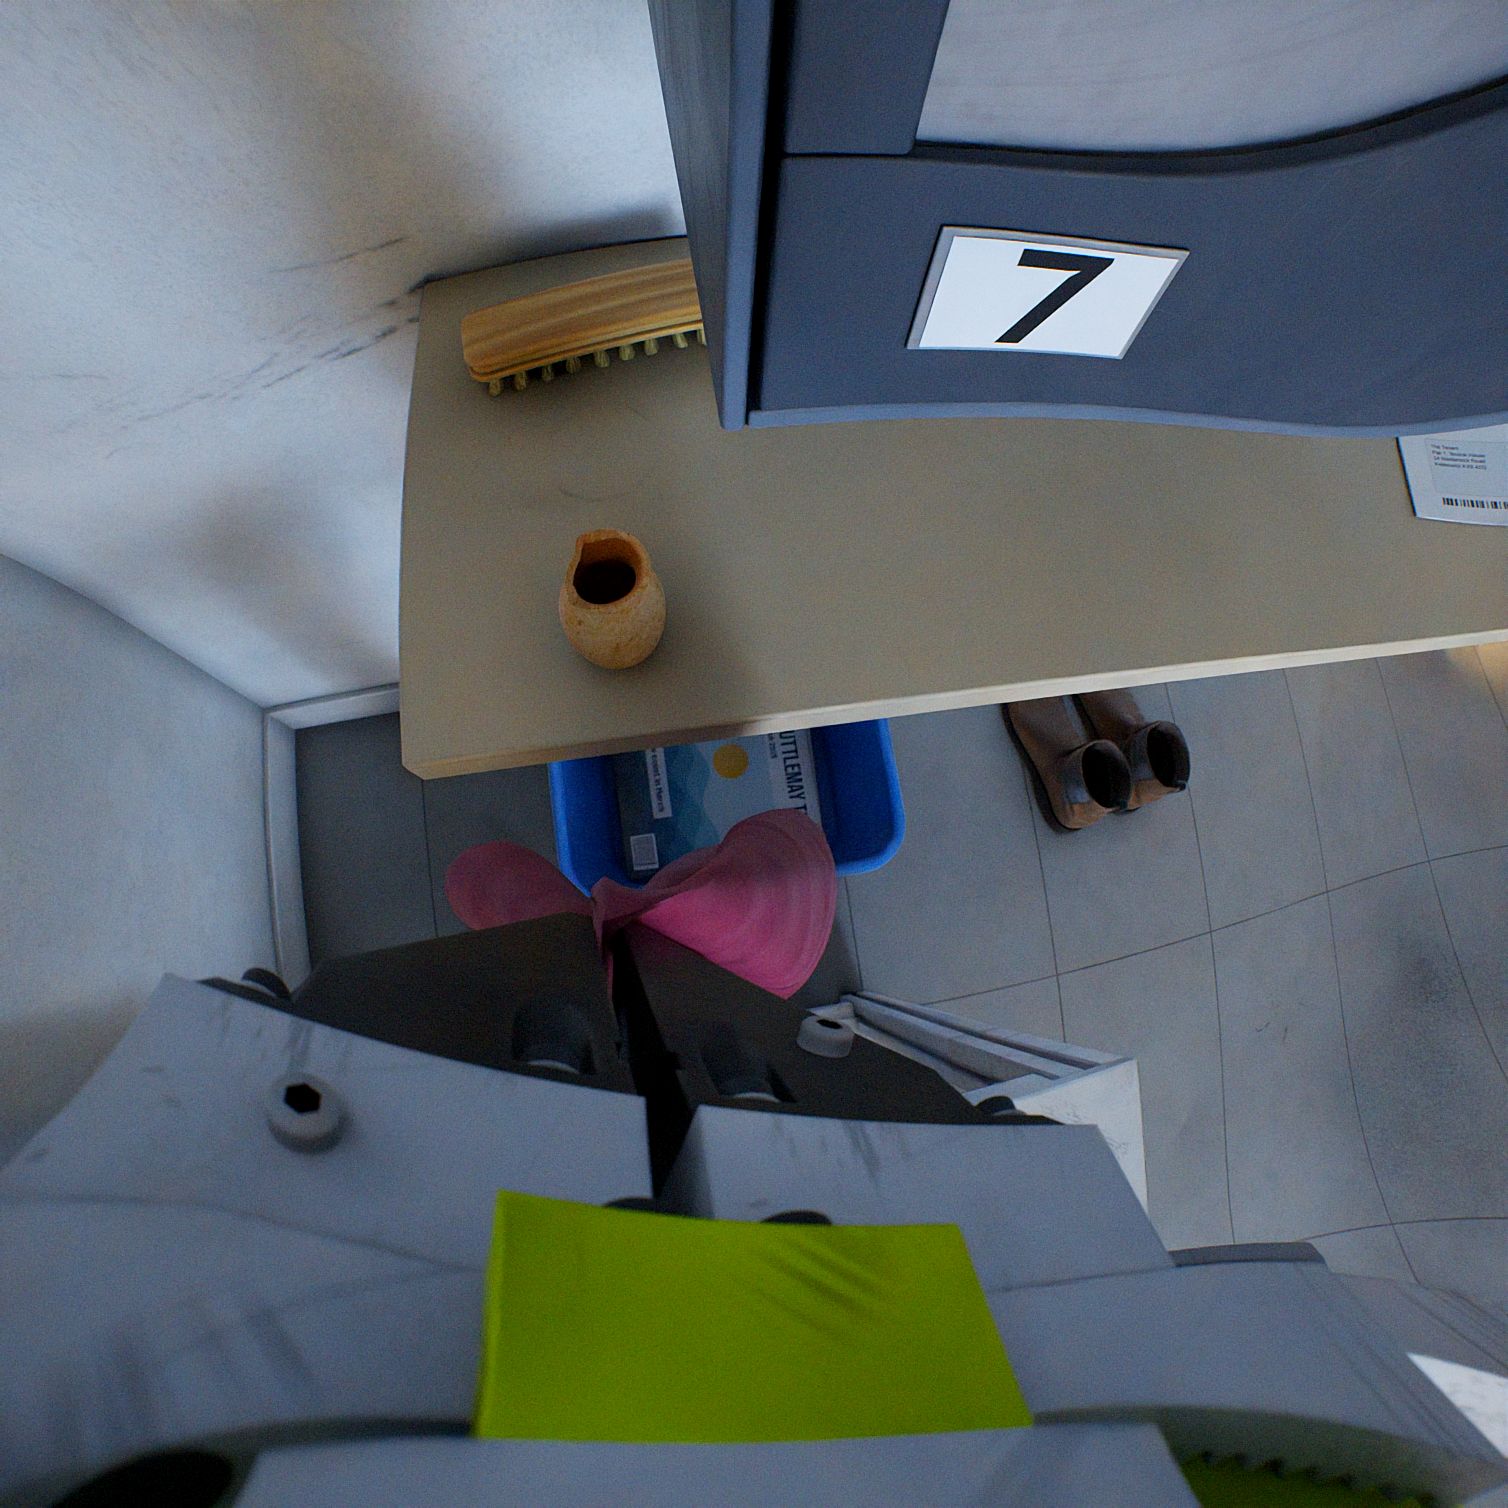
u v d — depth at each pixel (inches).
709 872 5.97
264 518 26.40
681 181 7.95
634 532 15.95
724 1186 2.29
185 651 35.18
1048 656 15.68
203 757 37.31
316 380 20.11
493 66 12.20
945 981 47.22
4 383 17.14
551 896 6.91
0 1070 21.48
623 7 11.63
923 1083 3.38
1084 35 3.75
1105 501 16.53
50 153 12.90
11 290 15.05
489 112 13.04
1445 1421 2.06
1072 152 4.45
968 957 47.55
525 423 16.47
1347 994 47.22
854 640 15.60
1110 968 47.54
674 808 48.41
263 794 44.29
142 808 30.74
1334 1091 45.67
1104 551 16.25
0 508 21.38
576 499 16.08
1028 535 16.24
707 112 4.82
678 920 5.74
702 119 5.17
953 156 4.30
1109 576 16.12
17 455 19.38
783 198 4.61
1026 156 4.35
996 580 15.98
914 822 49.19
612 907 4.74
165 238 14.22
